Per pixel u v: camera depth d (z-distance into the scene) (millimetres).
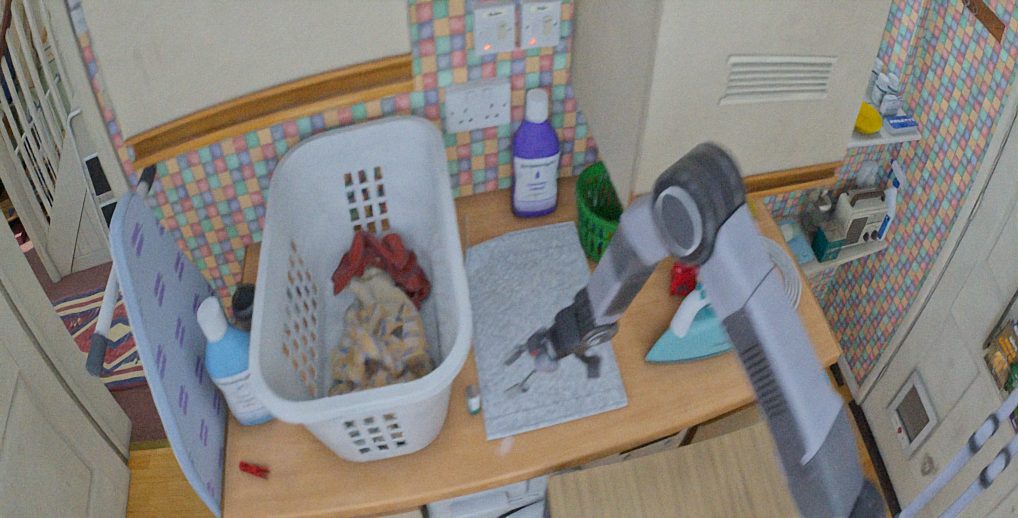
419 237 1161
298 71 654
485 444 924
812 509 438
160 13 529
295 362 1011
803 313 1081
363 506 850
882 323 1728
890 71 1431
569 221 1239
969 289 1220
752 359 463
